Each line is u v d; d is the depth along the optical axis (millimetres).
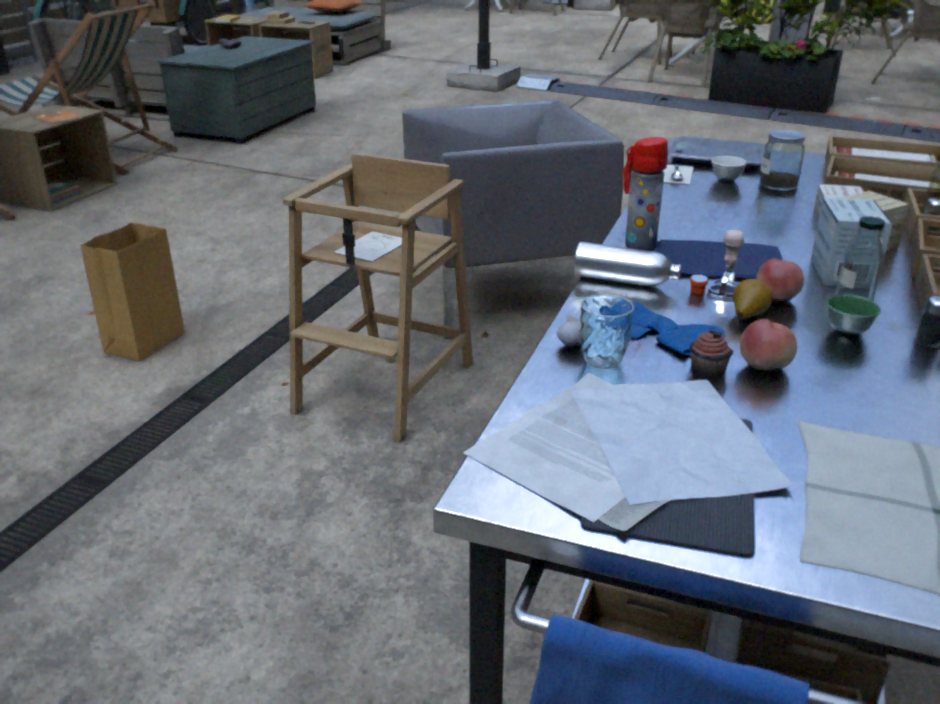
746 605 973
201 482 2588
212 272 3939
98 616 2122
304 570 2263
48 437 2792
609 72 7860
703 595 987
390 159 2829
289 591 2197
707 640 1721
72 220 4520
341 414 2912
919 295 1589
